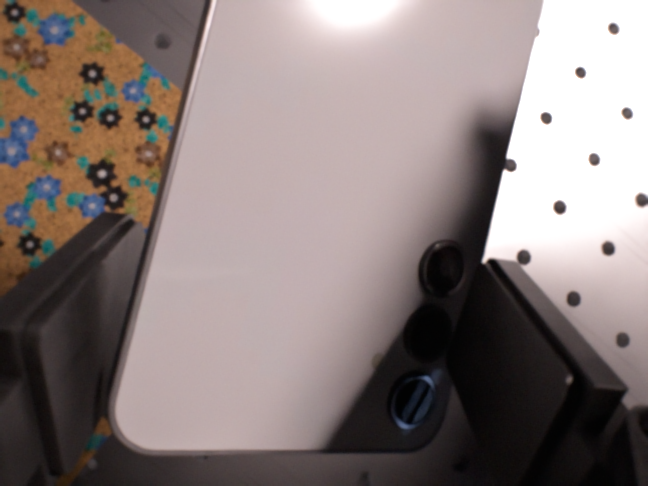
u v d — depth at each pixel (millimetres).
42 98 290
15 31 291
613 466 56
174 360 75
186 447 78
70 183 288
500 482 75
